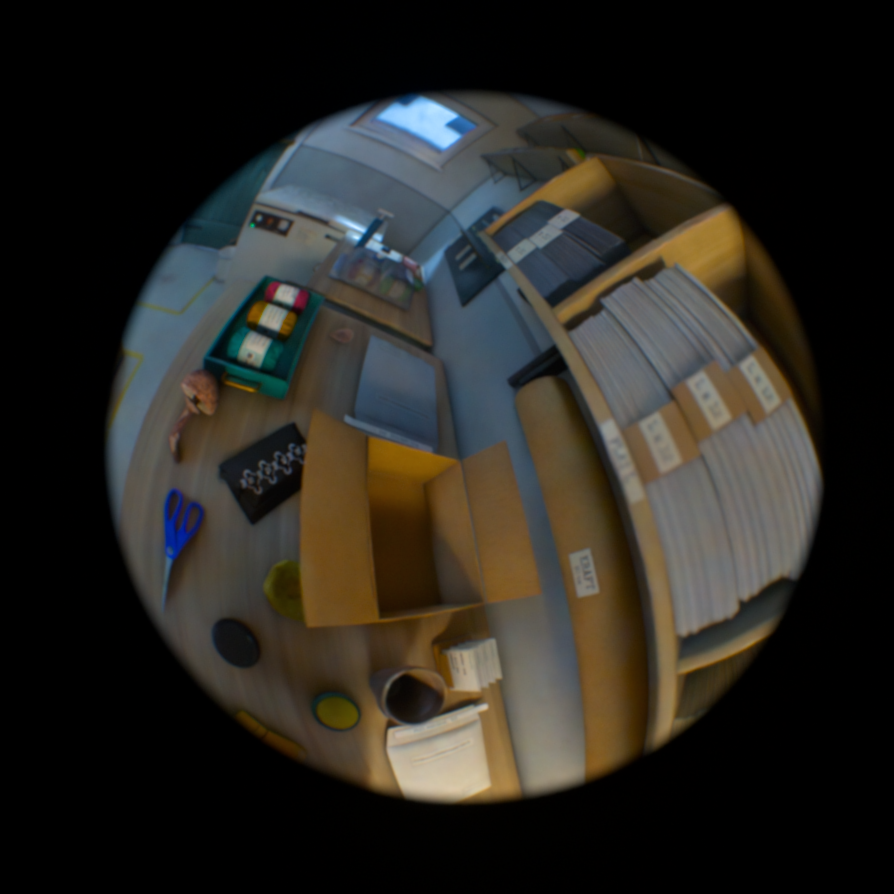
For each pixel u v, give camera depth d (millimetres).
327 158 825
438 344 1011
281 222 859
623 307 209
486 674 389
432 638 426
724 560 107
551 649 415
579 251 265
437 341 1024
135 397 510
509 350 715
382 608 395
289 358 482
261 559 298
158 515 179
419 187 1312
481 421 731
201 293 961
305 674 239
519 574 394
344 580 268
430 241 1586
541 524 527
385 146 886
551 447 371
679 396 160
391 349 703
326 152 765
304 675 236
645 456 177
